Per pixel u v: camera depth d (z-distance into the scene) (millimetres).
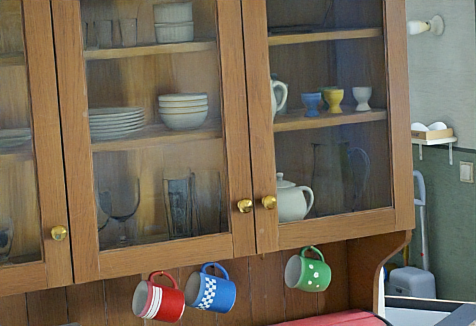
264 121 2629
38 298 2756
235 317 2983
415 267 5321
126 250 2517
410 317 4027
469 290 4971
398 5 2751
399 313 4046
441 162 5048
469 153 4862
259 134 2627
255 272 2996
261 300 3011
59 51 2413
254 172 2630
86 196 2467
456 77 4884
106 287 2826
